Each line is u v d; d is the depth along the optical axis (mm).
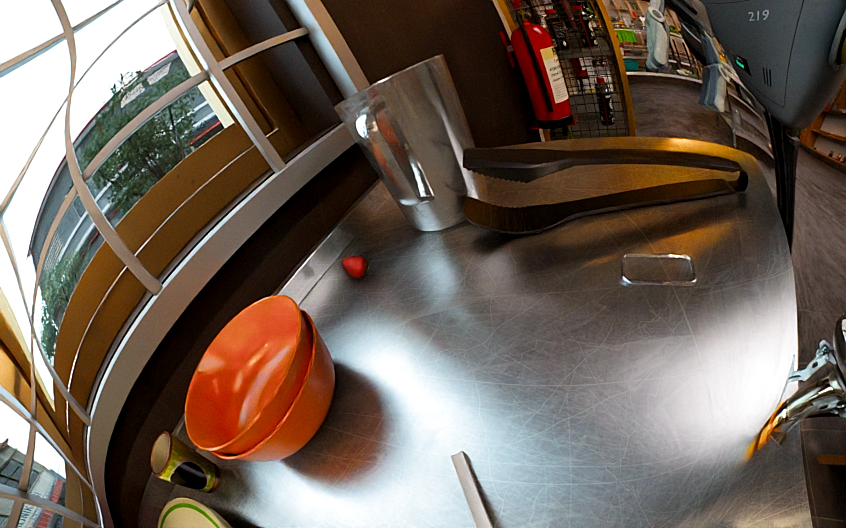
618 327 143
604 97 898
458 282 232
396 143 229
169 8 157
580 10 669
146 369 195
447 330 203
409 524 117
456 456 134
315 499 145
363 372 208
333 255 350
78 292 175
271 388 205
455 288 229
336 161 356
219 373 201
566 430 120
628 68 2266
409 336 214
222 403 189
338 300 289
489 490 116
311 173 296
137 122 157
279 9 243
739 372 74
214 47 263
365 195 383
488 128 688
